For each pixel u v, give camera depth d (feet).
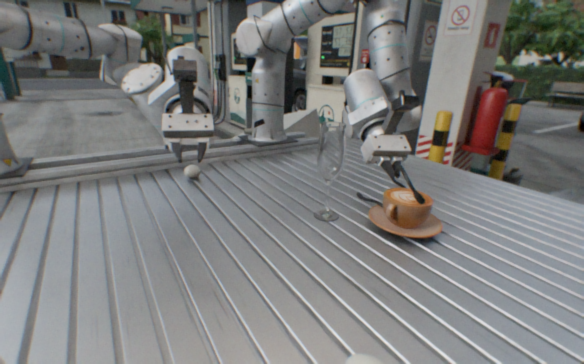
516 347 1.266
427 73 7.953
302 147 4.088
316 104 10.803
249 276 1.631
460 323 1.364
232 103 17.162
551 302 1.529
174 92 1.999
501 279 1.660
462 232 2.129
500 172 8.028
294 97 23.711
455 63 6.713
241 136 4.095
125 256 1.764
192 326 1.309
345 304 1.457
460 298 1.513
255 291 1.576
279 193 2.690
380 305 1.472
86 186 2.723
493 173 8.103
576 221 2.353
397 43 2.745
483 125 6.656
